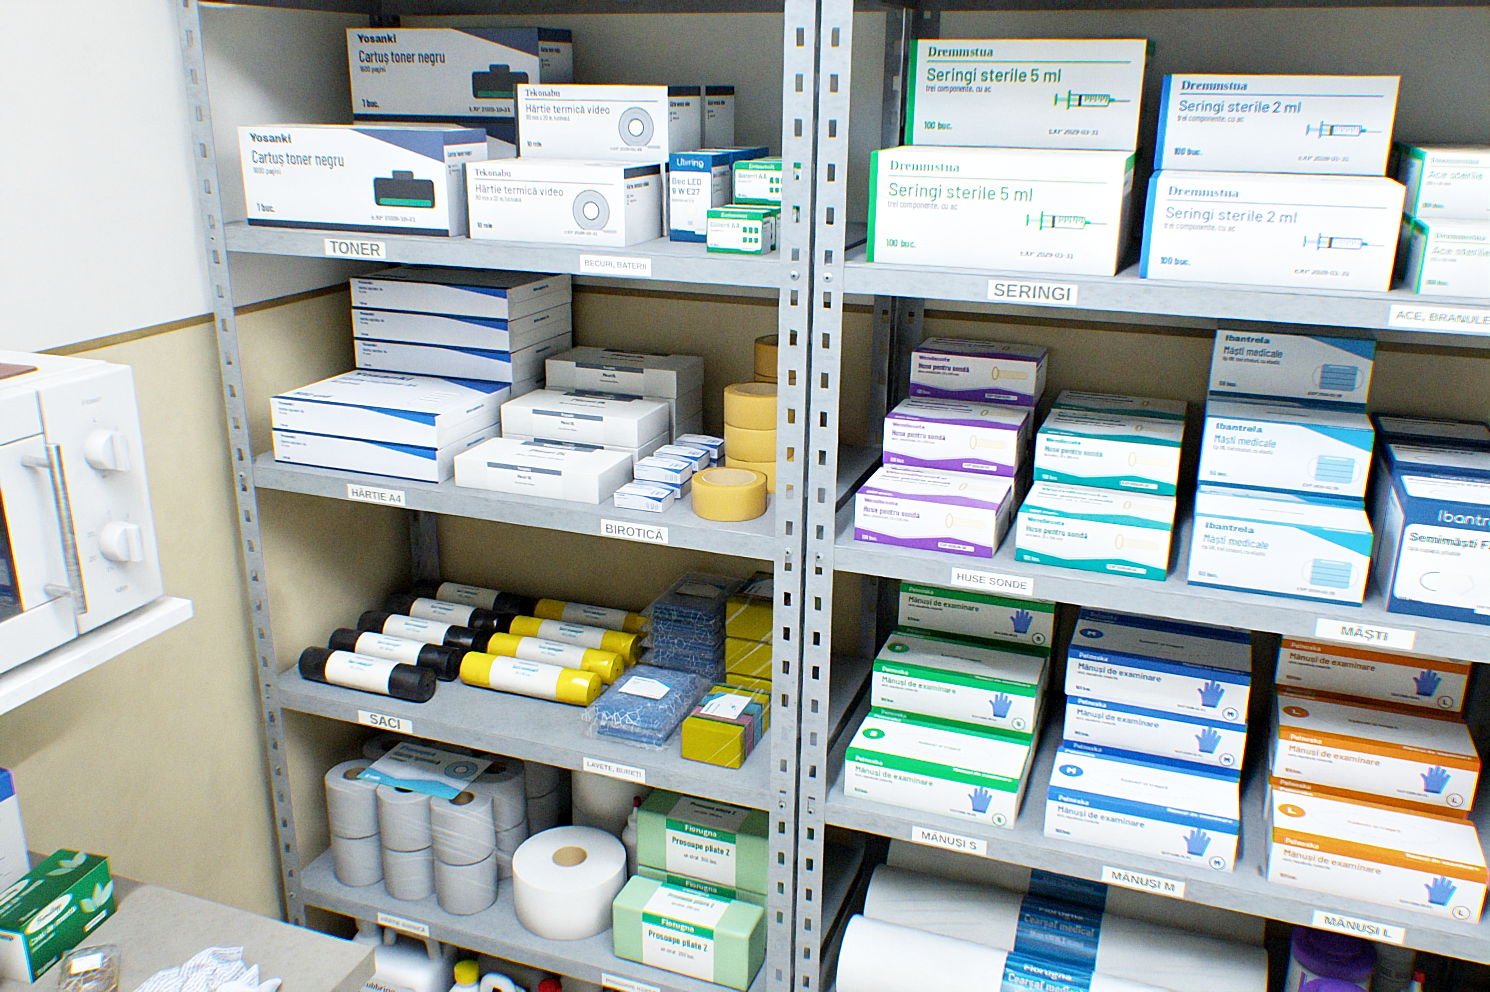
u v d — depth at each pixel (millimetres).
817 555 1628
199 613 1951
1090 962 1869
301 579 2169
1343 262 1344
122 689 1824
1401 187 1306
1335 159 1464
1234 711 1673
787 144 1487
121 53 1691
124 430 1279
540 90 1764
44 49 1581
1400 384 1778
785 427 1594
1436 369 1757
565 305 2145
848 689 2063
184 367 1862
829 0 1422
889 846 2117
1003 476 1693
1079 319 1907
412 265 2198
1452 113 1662
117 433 1235
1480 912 1522
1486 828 1694
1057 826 1655
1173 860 1613
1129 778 1674
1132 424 1704
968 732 1788
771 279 1546
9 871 1505
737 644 1955
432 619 2232
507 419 1939
